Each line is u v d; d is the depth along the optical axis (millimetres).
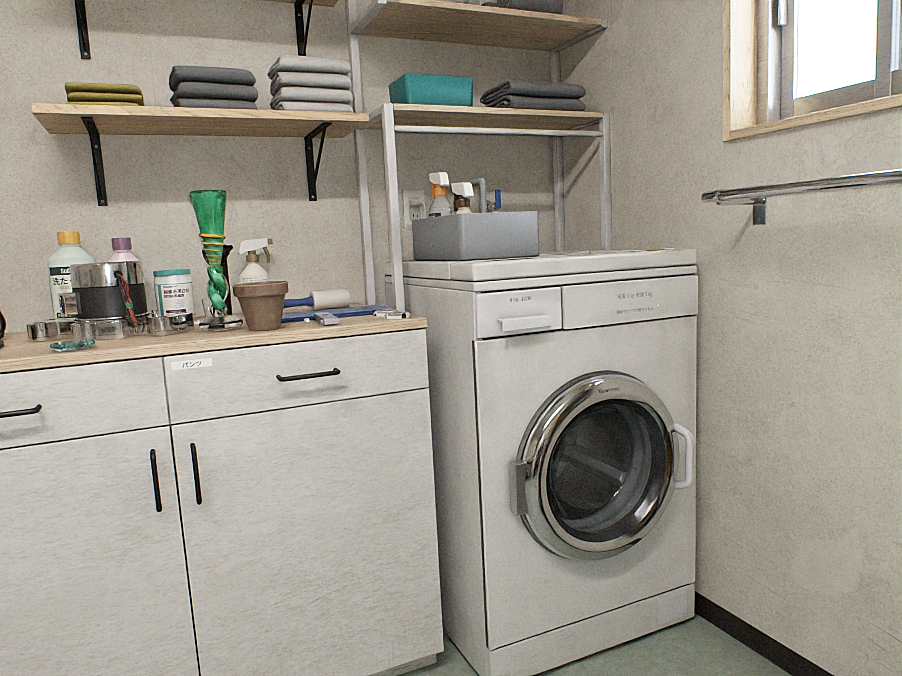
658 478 1615
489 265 1393
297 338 1367
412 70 1976
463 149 2072
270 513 1387
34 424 1189
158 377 1268
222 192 1399
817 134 1348
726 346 1627
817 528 1443
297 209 1880
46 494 1209
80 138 1640
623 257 1535
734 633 1694
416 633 1563
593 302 1509
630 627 1676
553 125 2016
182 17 1705
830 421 1389
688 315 1649
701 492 1756
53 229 1637
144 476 1277
